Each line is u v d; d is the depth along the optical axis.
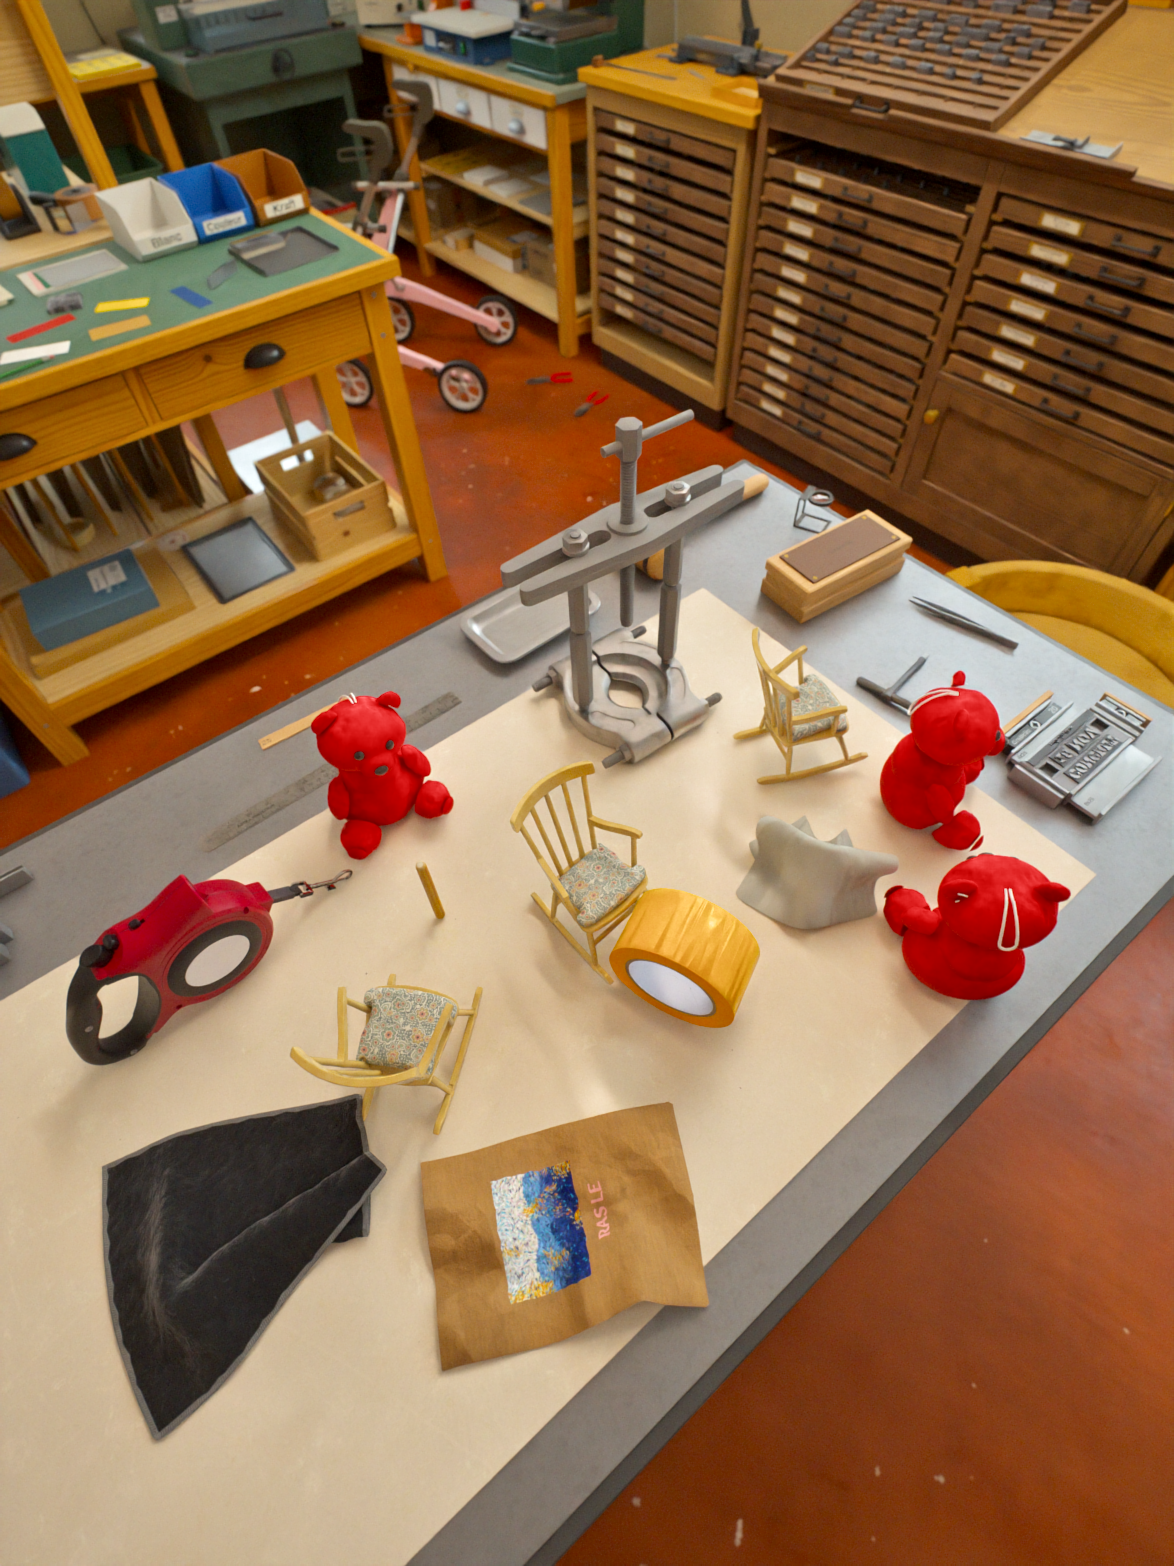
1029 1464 1.160
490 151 3.617
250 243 1.793
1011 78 1.763
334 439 2.376
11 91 1.713
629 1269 0.552
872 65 1.927
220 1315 0.552
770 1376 1.236
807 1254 0.575
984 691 0.899
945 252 1.918
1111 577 1.913
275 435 2.899
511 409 3.089
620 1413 0.525
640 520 0.714
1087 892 0.740
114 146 3.604
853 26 2.009
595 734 0.863
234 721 2.143
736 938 0.618
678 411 3.021
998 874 0.588
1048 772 0.809
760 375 2.596
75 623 2.019
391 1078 0.509
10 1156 0.640
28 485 2.659
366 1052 0.607
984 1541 1.113
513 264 3.519
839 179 2.040
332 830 0.820
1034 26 1.805
